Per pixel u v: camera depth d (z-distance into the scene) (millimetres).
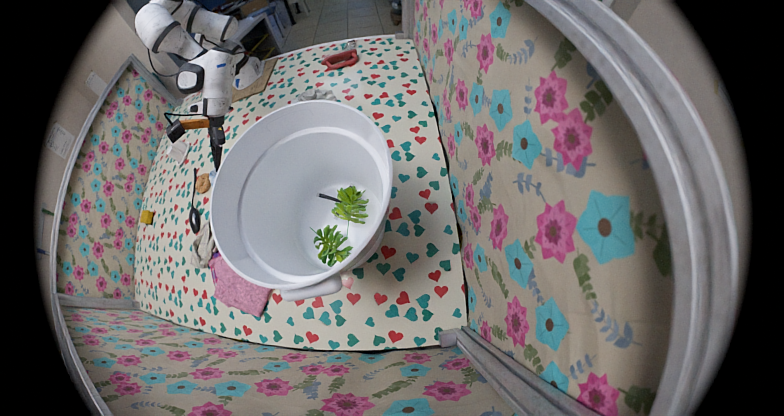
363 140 381
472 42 290
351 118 338
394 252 559
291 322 516
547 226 204
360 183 588
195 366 263
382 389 302
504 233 315
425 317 516
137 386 98
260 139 351
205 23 343
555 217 189
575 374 130
